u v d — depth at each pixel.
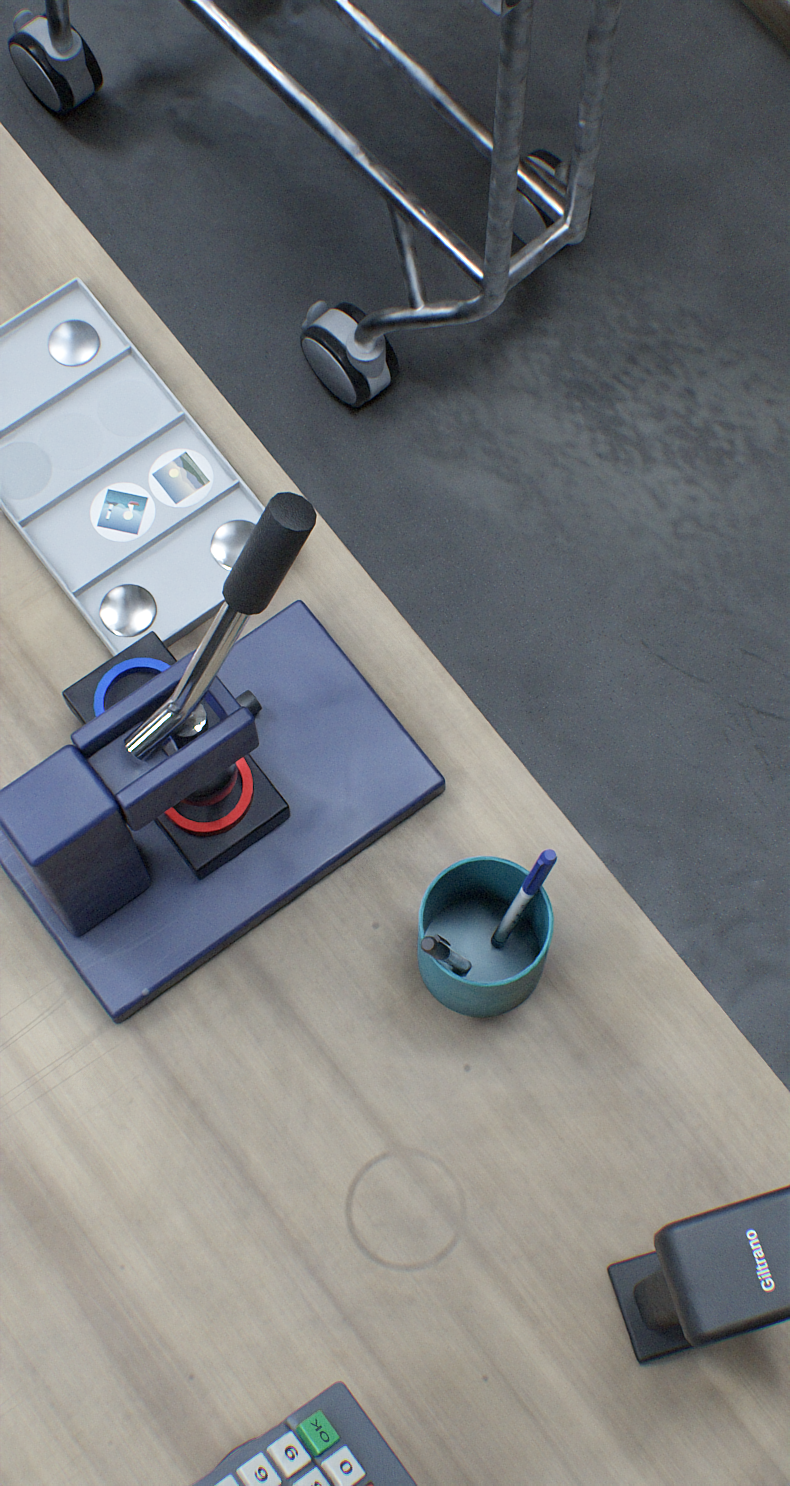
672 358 2.578
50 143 2.680
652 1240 1.363
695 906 2.372
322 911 1.431
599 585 2.490
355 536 2.512
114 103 2.697
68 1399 1.338
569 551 2.503
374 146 2.673
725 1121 1.385
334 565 1.507
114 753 1.272
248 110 2.691
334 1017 1.409
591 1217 1.368
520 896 1.342
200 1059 1.402
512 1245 1.363
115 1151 1.385
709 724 2.436
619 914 1.428
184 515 1.505
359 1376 1.340
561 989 1.413
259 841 1.424
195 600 1.496
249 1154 1.383
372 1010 1.411
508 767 1.460
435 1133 1.385
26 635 1.494
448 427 2.554
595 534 2.509
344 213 2.644
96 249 1.587
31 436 1.537
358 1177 1.378
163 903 1.412
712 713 2.440
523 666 2.460
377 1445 1.216
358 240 2.633
